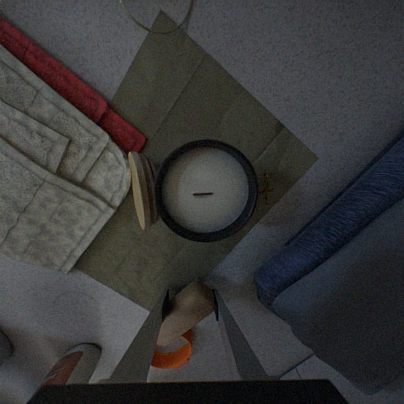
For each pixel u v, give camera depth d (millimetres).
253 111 132
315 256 120
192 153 86
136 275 178
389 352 126
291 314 107
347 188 140
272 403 55
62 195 130
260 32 119
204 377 223
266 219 159
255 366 86
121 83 129
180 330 153
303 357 210
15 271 180
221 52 123
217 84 128
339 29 118
